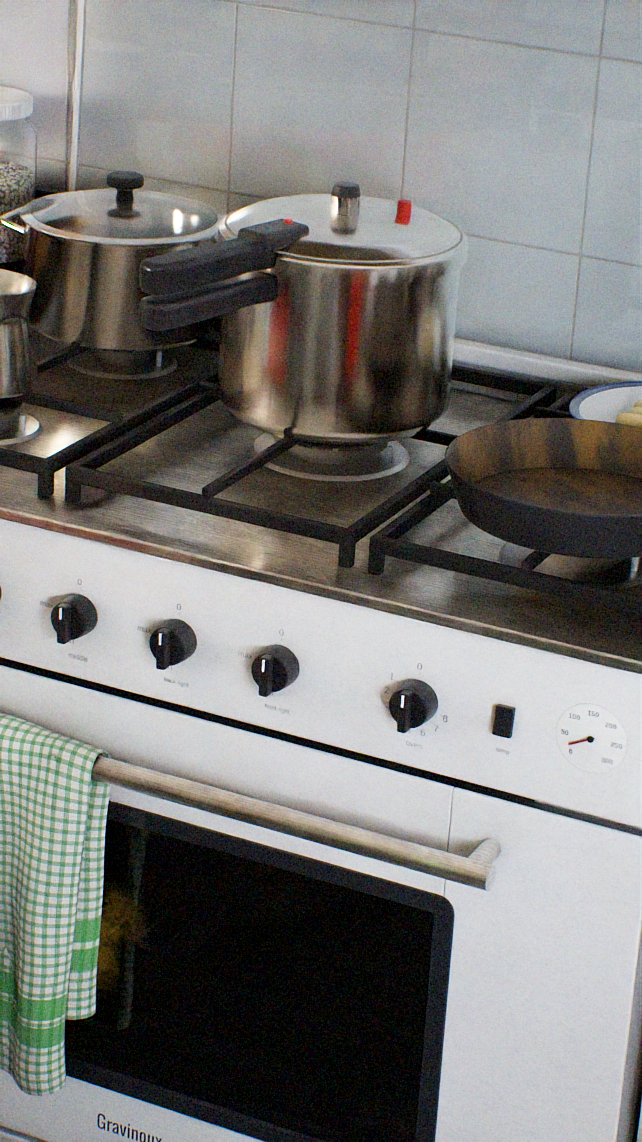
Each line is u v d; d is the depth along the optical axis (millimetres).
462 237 2460
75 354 2670
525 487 2353
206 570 2301
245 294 2366
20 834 2388
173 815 2393
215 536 2334
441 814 2267
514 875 2254
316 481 2477
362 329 2392
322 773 2307
